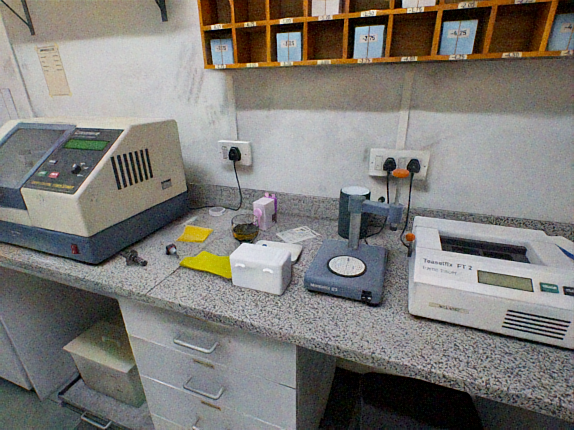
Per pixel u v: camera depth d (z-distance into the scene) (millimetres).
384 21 876
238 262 759
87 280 834
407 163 985
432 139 963
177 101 1234
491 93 866
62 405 1395
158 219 1082
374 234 1052
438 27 769
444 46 795
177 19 1107
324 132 1074
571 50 698
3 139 1045
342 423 1322
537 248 686
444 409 717
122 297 845
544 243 707
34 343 1364
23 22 1359
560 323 565
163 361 894
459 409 716
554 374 540
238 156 1180
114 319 1583
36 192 842
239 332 727
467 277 621
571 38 714
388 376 800
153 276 838
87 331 1442
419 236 748
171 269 870
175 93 1224
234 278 785
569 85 802
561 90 811
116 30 1211
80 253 876
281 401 770
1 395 1461
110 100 1352
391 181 1056
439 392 757
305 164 1143
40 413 1378
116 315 1592
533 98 838
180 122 1267
